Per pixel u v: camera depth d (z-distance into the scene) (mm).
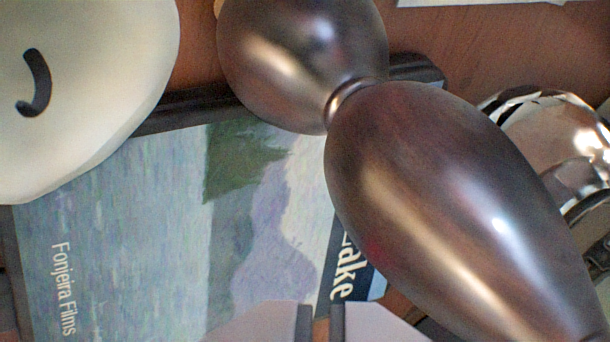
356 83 199
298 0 205
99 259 265
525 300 147
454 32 298
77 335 284
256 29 207
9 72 107
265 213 289
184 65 249
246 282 311
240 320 89
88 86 113
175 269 286
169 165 252
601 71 361
